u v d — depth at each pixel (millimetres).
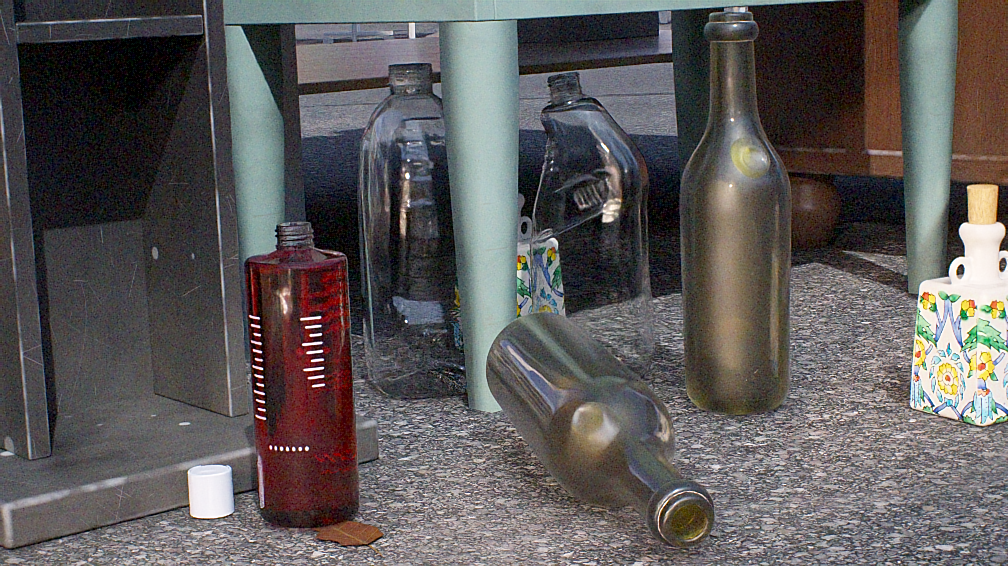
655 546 1026
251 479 1166
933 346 1295
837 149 2015
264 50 1528
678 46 1959
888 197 2554
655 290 1865
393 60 2283
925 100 1743
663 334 1634
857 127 1998
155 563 1028
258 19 1487
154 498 1120
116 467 1128
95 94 1274
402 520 1094
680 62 1961
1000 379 1266
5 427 1173
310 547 1047
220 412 1257
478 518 1092
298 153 1751
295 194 1753
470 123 1319
